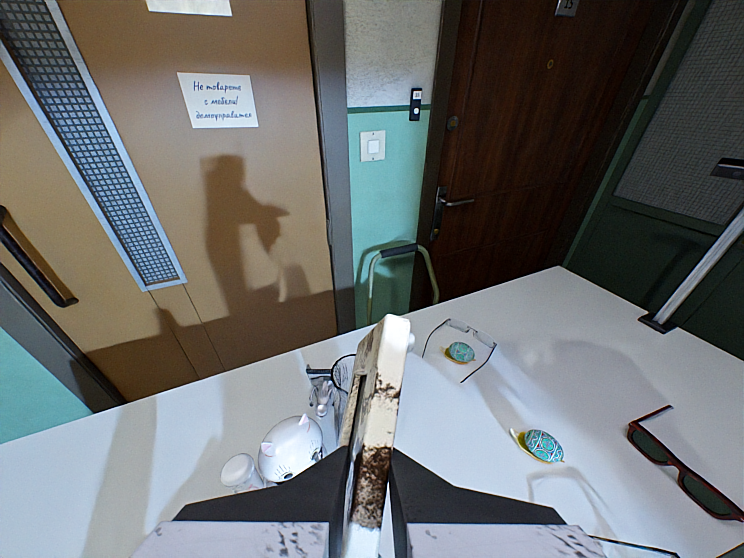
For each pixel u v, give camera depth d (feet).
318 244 3.100
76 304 2.475
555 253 5.093
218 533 0.189
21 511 1.402
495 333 2.361
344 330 3.871
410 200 3.178
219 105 2.125
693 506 1.382
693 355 2.143
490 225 4.165
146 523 1.357
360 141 2.584
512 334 2.349
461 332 2.376
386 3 2.133
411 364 2.110
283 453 1.123
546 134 3.648
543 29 2.884
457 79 2.814
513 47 2.862
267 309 3.300
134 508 1.406
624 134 3.942
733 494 1.420
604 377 1.994
